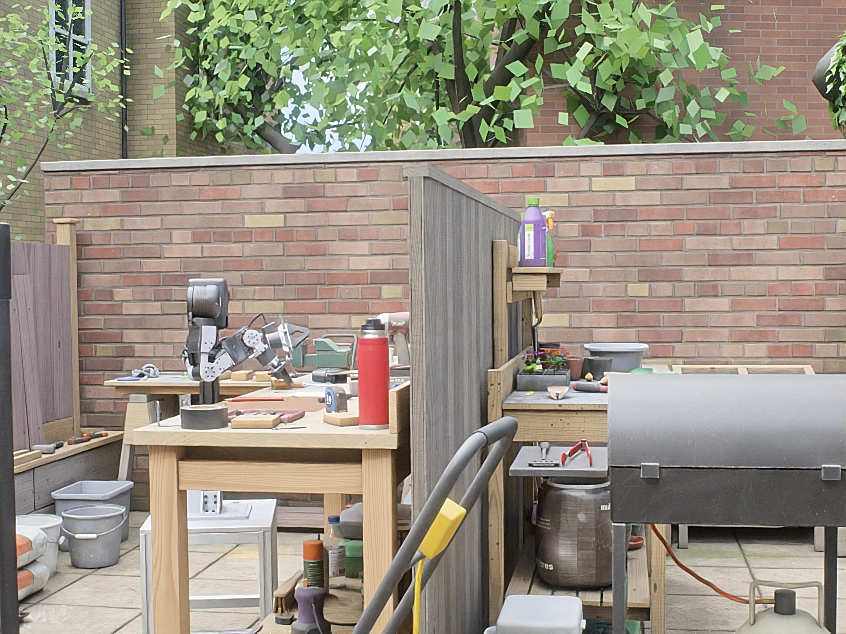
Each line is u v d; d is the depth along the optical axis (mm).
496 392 3631
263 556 3657
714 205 5742
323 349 4421
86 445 5789
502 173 5904
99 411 6310
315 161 6046
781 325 5706
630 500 2693
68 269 6119
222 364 3678
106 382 5676
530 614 3370
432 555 2124
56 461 5499
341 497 4502
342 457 2858
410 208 2696
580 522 3695
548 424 3619
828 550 2996
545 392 3938
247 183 6124
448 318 3012
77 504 5332
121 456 5683
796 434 2637
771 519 2642
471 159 5931
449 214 3023
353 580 3965
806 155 5658
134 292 6251
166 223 6207
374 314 6042
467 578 3338
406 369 3702
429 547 2124
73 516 5014
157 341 6239
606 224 5829
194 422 2821
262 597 3661
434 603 2770
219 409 2838
